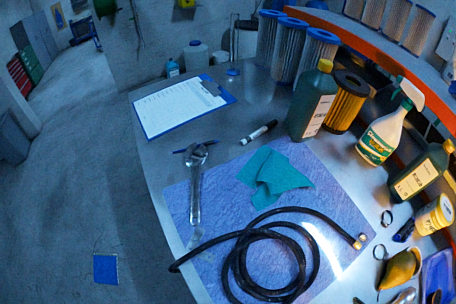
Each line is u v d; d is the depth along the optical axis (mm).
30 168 1323
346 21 588
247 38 1940
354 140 505
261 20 584
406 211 345
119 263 936
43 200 1127
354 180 419
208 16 1913
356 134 522
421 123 528
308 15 555
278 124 538
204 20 1934
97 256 935
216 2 1802
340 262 295
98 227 1073
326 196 394
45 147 1519
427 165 261
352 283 261
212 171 437
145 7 1478
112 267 907
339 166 447
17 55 1797
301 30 488
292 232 346
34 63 2469
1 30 1214
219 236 320
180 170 439
